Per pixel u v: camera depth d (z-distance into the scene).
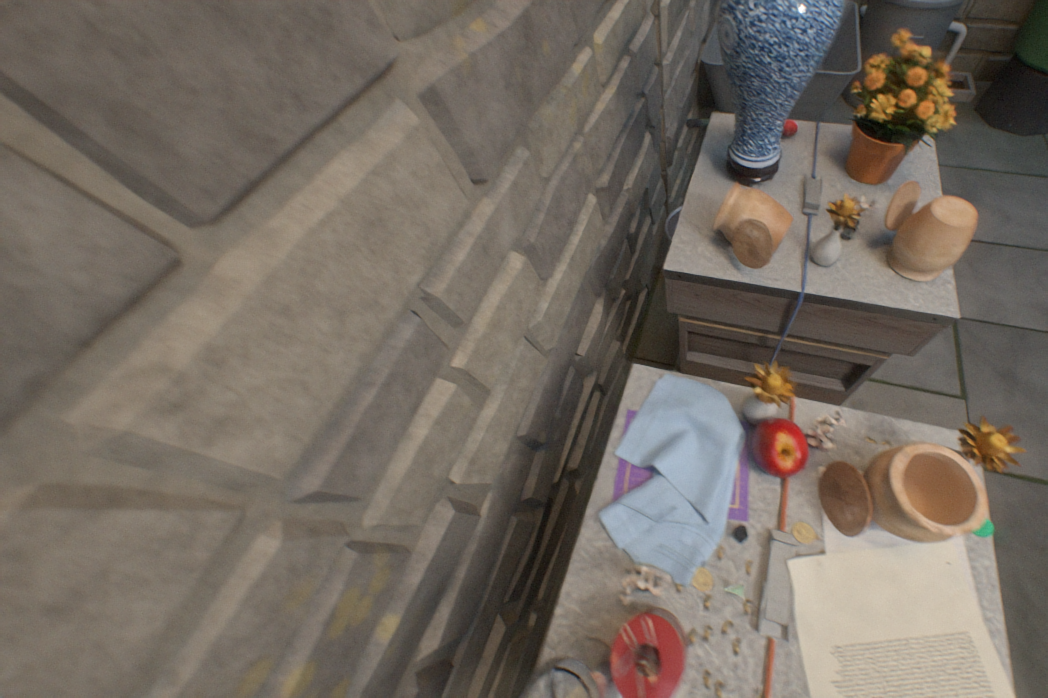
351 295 0.386
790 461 0.485
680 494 0.513
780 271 0.706
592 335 1.080
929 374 1.499
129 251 0.243
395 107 0.409
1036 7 1.888
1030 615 1.121
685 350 1.034
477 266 0.561
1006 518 1.246
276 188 0.323
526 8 0.550
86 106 0.220
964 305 1.646
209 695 0.330
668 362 1.580
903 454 0.423
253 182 0.302
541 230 0.722
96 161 0.231
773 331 0.851
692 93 1.715
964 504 0.424
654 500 0.507
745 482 0.527
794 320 0.762
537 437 0.858
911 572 0.469
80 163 0.228
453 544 0.628
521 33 0.550
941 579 0.464
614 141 0.978
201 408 0.286
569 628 0.458
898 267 0.687
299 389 0.351
